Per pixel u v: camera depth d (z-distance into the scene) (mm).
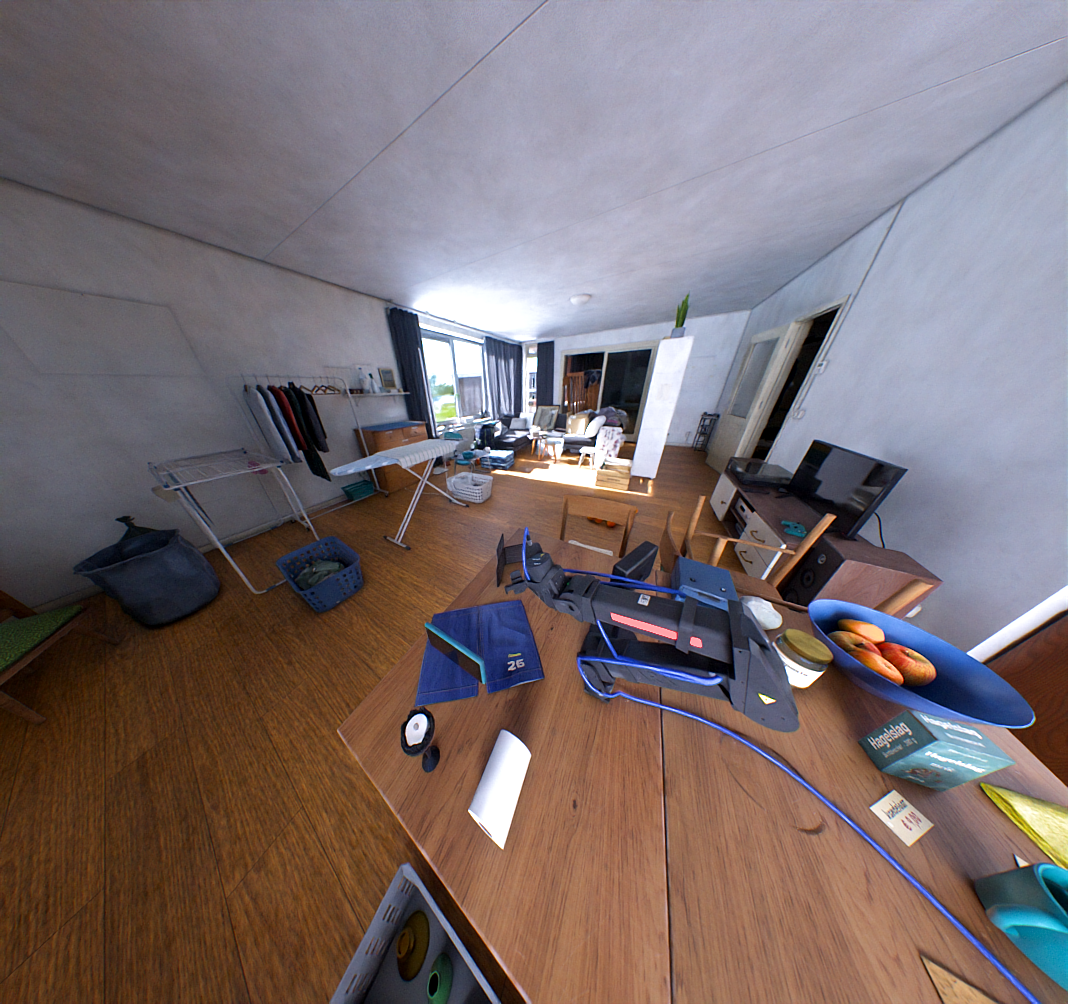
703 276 2744
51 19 758
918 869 316
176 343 1844
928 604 1076
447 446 2292
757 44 866
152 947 613
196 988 569
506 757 380
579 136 1165
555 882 315
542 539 1029
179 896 675
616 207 1637
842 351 1892
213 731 1007
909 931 281
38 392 1458
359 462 1812
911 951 271
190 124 1060
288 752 941
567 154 1253
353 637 1377
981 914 288
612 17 792
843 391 1798
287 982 572
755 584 1023
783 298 3043
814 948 274
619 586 429
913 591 573
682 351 2752
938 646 494
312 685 1156
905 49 892
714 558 775
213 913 651
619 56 886
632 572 450
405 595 1651
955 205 1321
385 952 591
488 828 320
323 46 836
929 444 1201
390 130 1111
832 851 330
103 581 1280
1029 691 810
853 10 793
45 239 1397
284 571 1639
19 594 1522
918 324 1376
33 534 1524
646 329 4854
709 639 296
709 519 2448
